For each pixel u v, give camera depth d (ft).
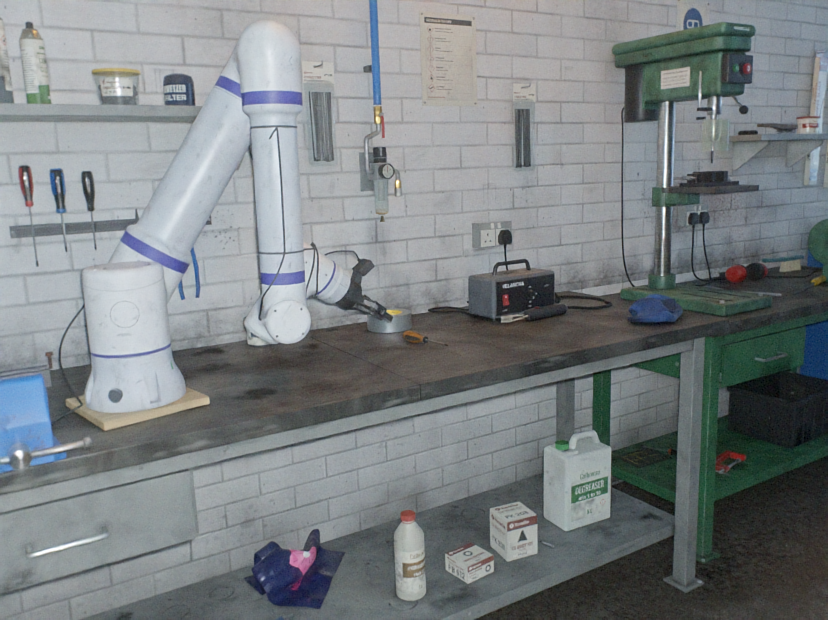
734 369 8.181
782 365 8.663
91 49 6.133
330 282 5.920
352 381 5.590
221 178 5.483
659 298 7.476
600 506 7.901
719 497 8.663
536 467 9.525
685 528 7.705
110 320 4.795
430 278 8.239
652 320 7.129
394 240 7.925
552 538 7.628
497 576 6.959
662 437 10.289
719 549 8.563
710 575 8.037
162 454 4.524
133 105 5.699
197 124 5.410
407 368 5.900
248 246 7.085
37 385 3.931
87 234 6.322
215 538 7.341
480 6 8.067
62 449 3.872
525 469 9.428
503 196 8.609
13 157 5.951
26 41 5.455
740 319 7.864
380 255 7.861
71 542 4.366
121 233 6.465
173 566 7.155
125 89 5.838
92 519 4.520
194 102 6.238
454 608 6.479
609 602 7.609
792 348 8.721
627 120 9.077
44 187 6.099
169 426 4.727
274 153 5.113
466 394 5.911
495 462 9.143
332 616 6.423
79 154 6.200
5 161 5.926
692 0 9.779
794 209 11.678
